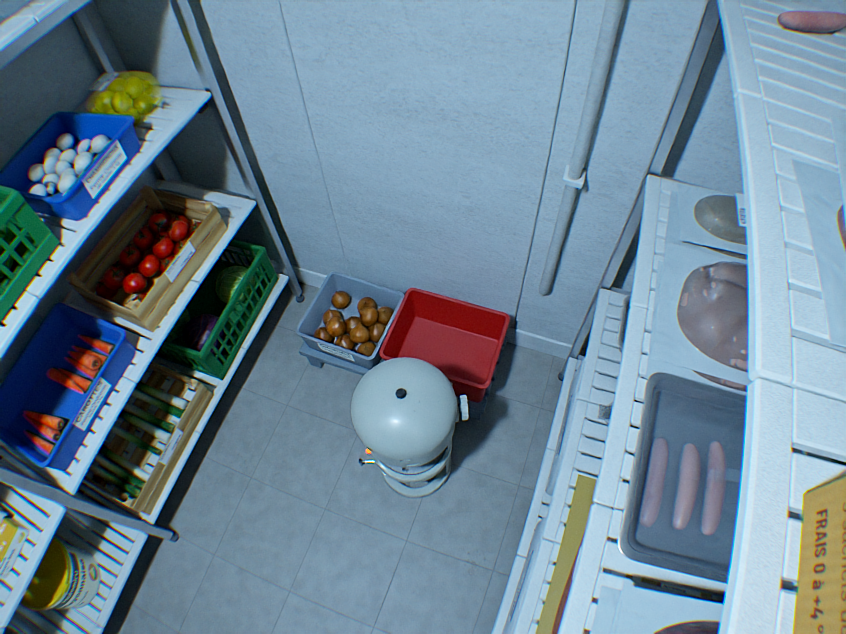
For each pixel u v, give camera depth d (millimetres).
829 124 428
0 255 837
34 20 693
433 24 981
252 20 1107
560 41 916
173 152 1684
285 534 1604
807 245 345
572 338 1791
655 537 615
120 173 1061
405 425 1151
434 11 954
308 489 1685
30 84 1085
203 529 1614
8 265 879
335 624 1446
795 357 295
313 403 1856
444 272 1733
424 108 1180
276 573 1535
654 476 634
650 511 609
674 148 1016
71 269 1416
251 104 1359
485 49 991
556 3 853
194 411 1575
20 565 978
